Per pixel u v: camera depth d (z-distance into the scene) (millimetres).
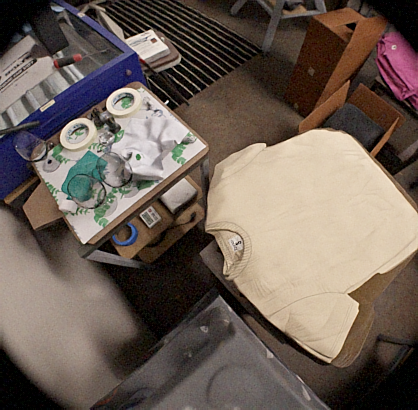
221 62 2059
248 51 2114
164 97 1913
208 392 144
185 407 142
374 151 1121
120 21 2368
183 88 1946
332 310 529
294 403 140
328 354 491
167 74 1990
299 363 1216
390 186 689
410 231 608
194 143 660
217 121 1819
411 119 1310
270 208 619
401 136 1450
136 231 963
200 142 661
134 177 602
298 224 606
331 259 573
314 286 550
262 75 1999
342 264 573
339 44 1194
